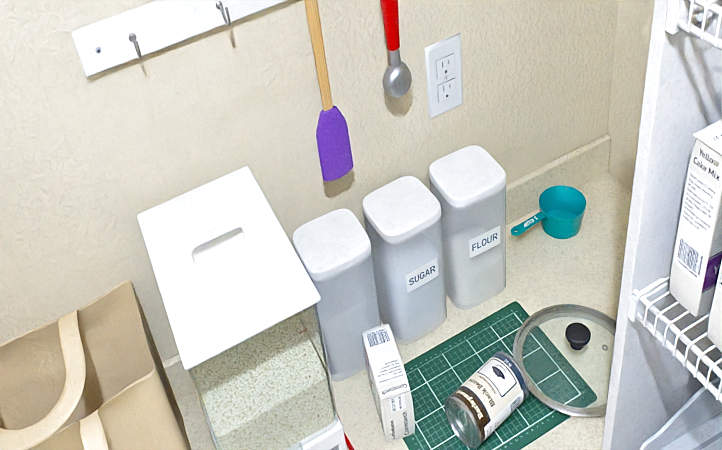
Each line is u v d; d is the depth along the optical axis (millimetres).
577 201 1383
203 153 1042
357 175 1195
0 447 840
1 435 848
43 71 888
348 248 1089
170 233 956
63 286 1032
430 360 1195
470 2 1145
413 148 1226
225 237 935
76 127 938
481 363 1177
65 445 883
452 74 1186
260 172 1103
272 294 849
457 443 1079
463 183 1161
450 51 1162
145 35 910
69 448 893
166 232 959
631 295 867
